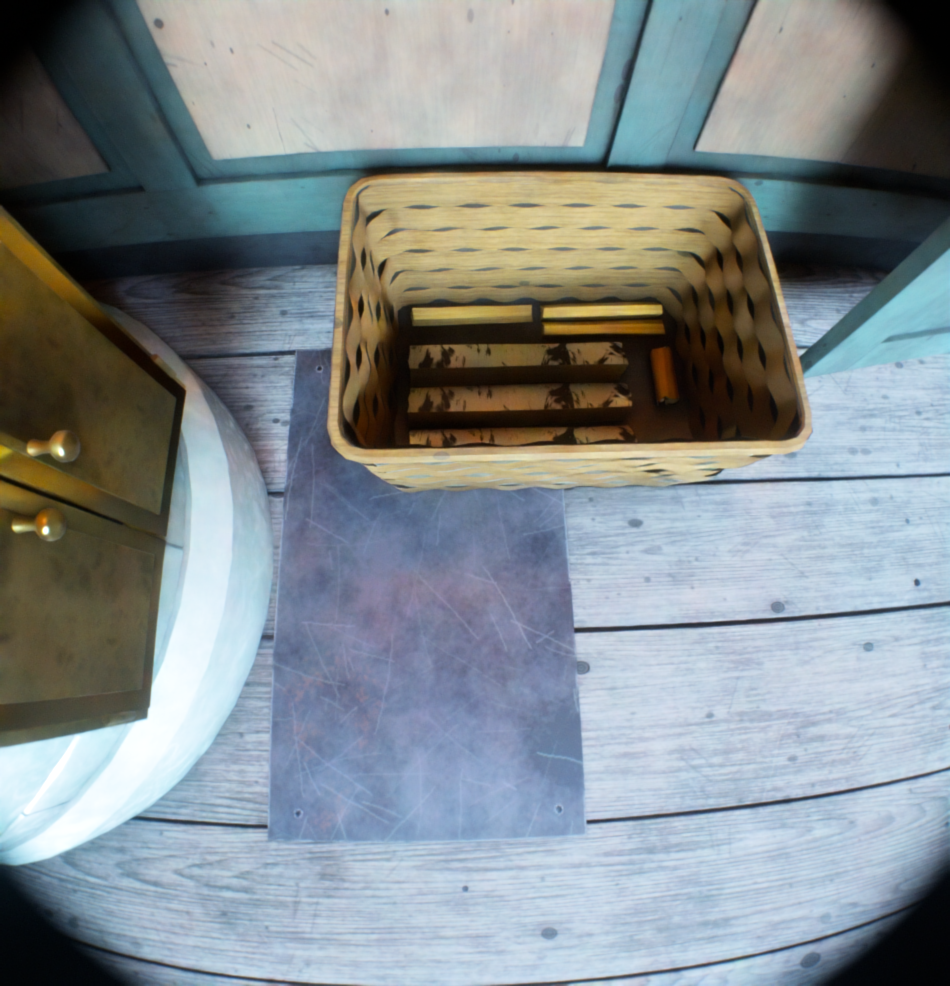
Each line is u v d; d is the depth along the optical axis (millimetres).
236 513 555
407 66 491
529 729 596
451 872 552
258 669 613
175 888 538
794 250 758
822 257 771
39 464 287
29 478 279
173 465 442
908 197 632
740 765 585
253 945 522
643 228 639
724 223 613
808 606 640
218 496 533
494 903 542
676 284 719
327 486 677
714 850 558
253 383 722
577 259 685
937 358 748
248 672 610
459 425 696
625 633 630
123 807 468
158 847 551
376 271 638
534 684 610
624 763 587
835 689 609
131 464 378
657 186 577
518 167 620
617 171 618
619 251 671
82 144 537
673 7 429
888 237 711
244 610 566
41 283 284
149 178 592
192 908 532
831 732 595
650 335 735
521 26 455
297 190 631
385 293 678
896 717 598
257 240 719
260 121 540
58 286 301
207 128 541
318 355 732
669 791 578
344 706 601
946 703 601
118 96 484
